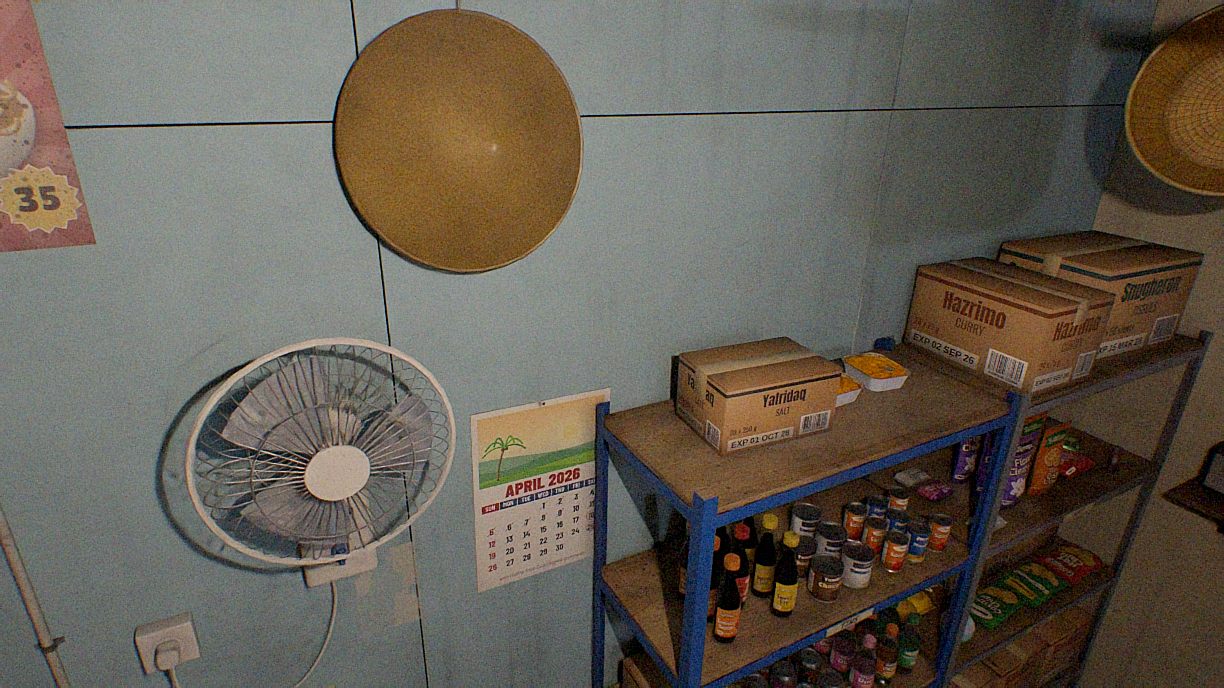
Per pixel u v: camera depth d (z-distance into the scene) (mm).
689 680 1349
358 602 1412
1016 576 2242
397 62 1049
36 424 1031
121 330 1042
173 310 1066
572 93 1219
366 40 1065
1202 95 1368
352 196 1089
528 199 1159
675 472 1318
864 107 1604
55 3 881
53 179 938
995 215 1987
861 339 1892
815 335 1797
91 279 1001
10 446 1025
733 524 1847
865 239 1761
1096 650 2479
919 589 1677
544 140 1143
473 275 1282
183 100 980
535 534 1570
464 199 1094
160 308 1056
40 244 956
